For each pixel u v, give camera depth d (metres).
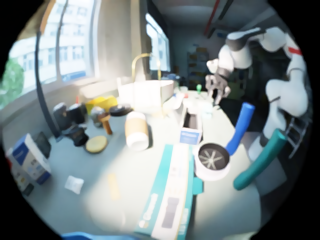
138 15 0.572
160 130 0.271
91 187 0.099
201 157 0.161
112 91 0.670
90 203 0.068
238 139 0.125
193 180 0.085
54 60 0.216
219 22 1.545
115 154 0.187
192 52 2.710
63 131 0.221
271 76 1.586
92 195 0.084
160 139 0.234
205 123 0.282
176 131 0.260
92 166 0.145
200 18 1.692
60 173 0.096
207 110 0.302
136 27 0.657
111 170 0.145
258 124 1.207
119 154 0.188
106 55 0.528
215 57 2.776
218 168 0.126
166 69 2.642
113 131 0.275
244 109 0.108
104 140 0.217
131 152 0.195
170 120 0.321
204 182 0.110
